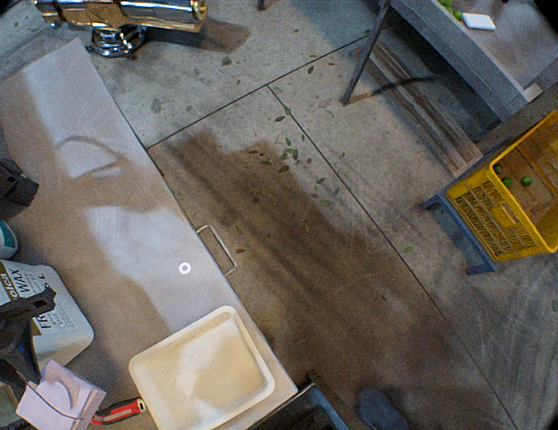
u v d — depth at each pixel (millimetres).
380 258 1473
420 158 1630
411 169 1608
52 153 628
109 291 563
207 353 543
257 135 1605
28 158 622
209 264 588
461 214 1323
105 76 1654
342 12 1882
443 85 1777
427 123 1664
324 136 1627
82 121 652
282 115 1646
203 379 531
